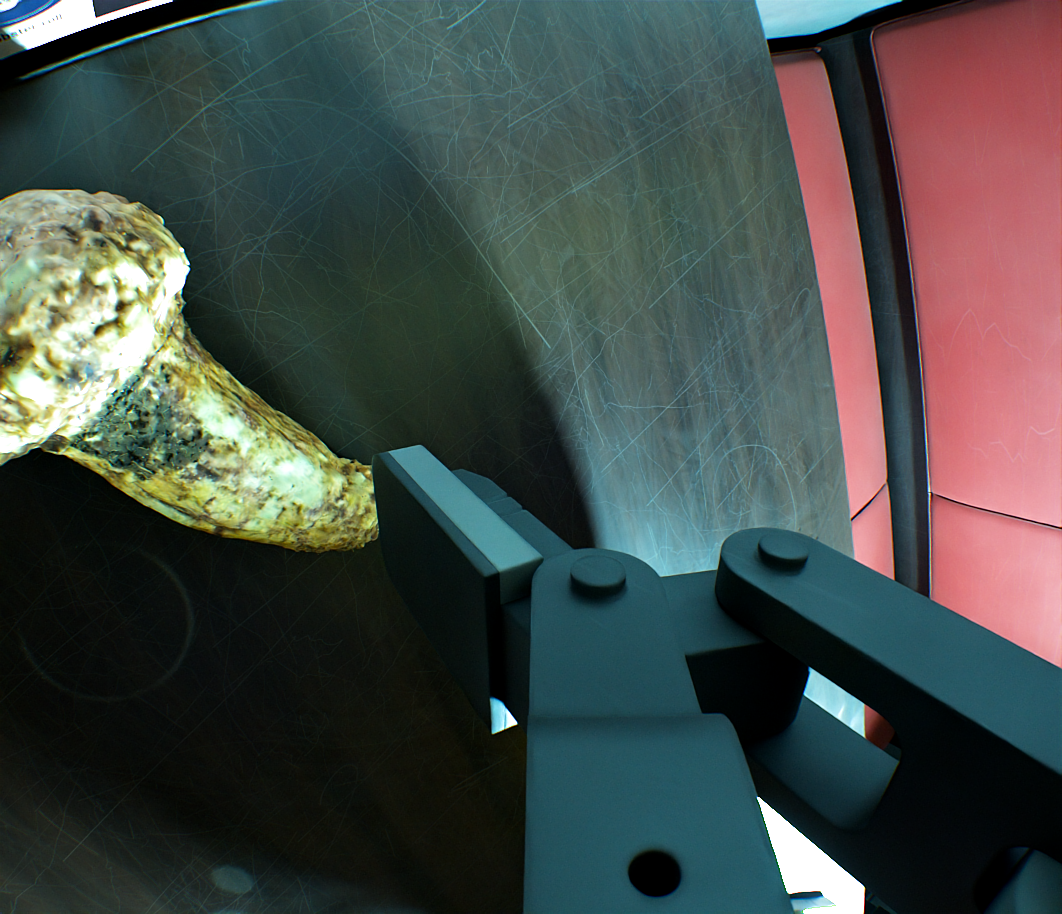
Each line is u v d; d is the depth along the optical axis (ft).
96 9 0.405
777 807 0.185
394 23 0.603
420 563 0.250
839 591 0.174
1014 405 2.265
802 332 1.042
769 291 0.979
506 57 0.676
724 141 0.875
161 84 0.500
